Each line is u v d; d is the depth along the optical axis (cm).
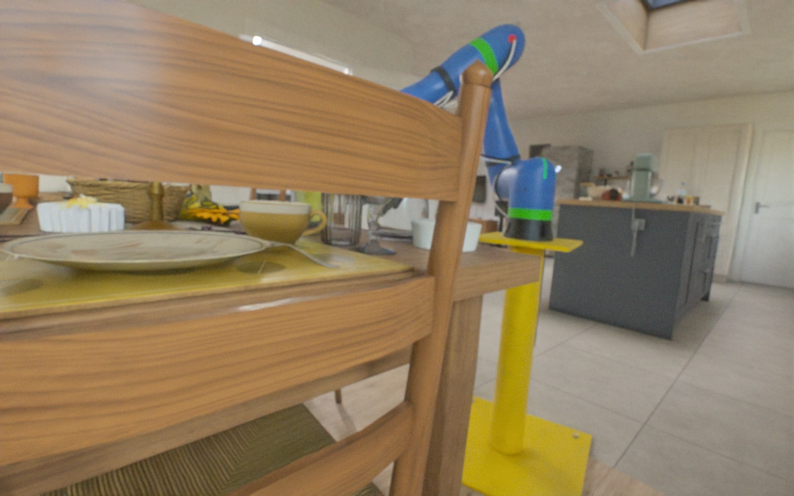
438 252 35.3
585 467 119.5
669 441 138.0
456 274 36.0
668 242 250.2
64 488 44.9
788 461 129.1
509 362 120.8
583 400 164.7
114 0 14.8
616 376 190.9
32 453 16.5
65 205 53.8
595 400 165.3
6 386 15.7
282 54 19.7
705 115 528.6
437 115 29.4
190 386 20.1
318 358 25.8
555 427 140.7
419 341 37.1
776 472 123.2
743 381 193.6
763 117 485.7
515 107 642.4
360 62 361.4
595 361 208.6
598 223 281.6
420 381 37.5
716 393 178.5
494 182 132.0
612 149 616.6
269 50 19.2
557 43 380.4
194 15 260.4
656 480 117.2
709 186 491.2
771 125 479.7
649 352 227.0
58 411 16.8
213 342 20.7
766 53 367.1
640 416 154.2
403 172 26.9
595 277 284.3
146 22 15.5
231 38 17.8
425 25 360.7
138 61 15.6
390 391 162.7
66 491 44.5
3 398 15.7
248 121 18.9
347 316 27.2
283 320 23.6
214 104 17.7
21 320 20.0
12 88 13.5
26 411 16.2
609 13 313.4
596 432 141.2
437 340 36.7
